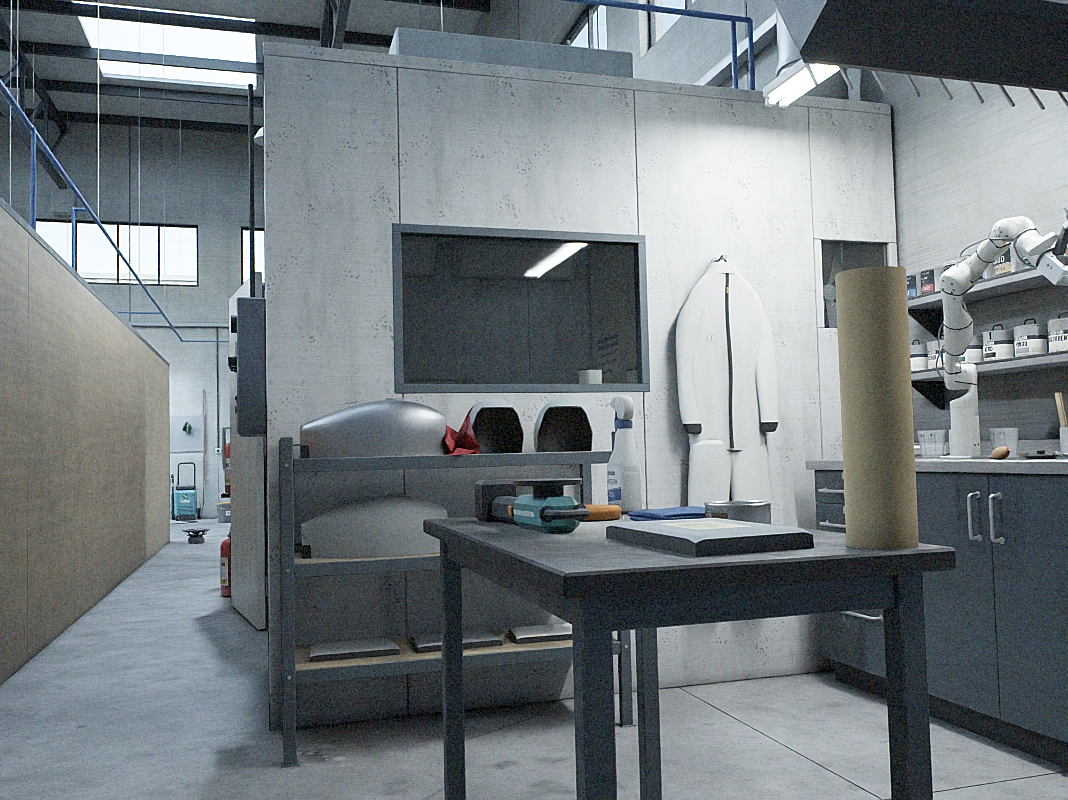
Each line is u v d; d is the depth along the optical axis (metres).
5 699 3.853
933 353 3.791
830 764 2.819
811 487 4.011
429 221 3.590
